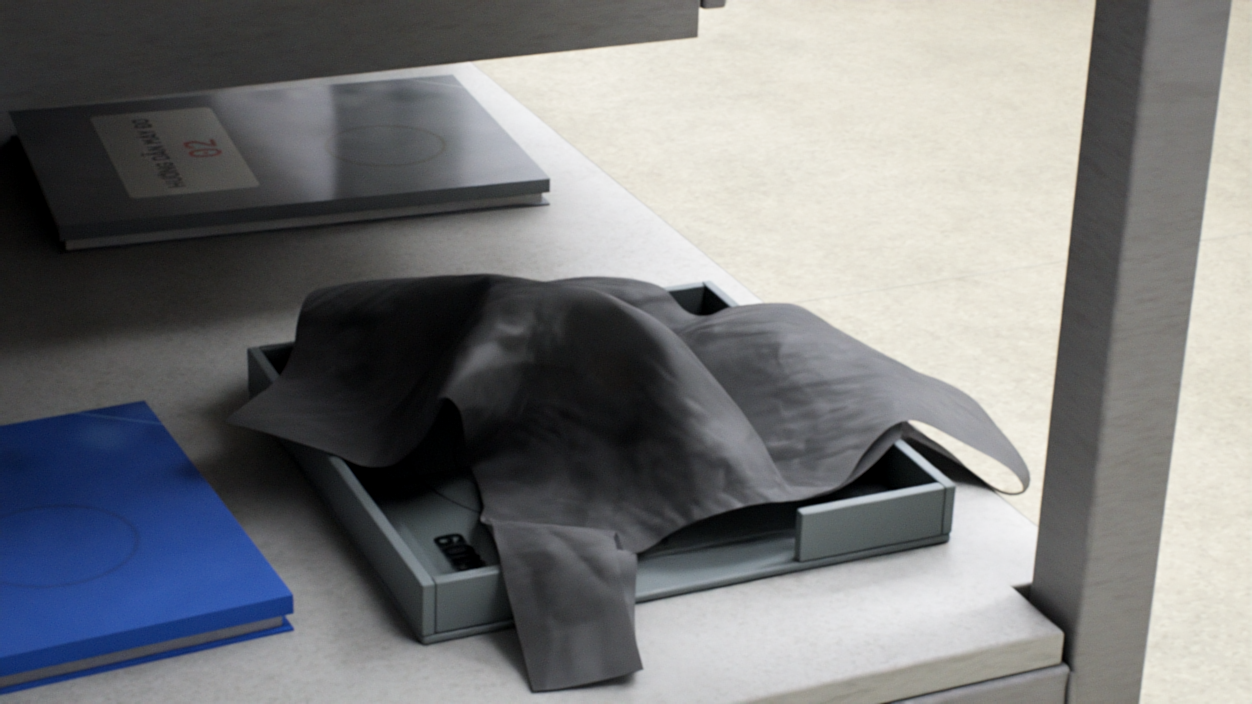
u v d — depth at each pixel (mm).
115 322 1381
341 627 1094
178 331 1373
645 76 2343
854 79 2352
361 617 1102
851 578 1146
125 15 1283
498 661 1072
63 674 1050
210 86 1316
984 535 1187
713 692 1054
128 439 1213
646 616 1110
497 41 1373
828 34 2479
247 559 1110
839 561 1156
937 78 2362
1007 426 1687
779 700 1058
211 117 1638
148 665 1061
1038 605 1136
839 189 2087
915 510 1163
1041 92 2333
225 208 1492
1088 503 1086
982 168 2142
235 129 1619
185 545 1120
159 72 1302
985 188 2099
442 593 1074
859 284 1903
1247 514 1582
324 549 1156
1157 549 1109
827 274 1919
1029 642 1103
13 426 1222
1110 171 1035
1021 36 2491
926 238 1992
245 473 1223
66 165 1550
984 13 2559
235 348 1354
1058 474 1105
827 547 1150
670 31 1414
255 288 1429
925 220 2028
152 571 1098
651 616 1110
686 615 1111
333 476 1170
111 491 1164
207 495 1163
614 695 1050
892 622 1111
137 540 1123
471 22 1362
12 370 1321
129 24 1285
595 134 2193
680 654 1081
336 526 1177
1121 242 1036
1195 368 1781
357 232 1511
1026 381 1753
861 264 1939
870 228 2008
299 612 1104
